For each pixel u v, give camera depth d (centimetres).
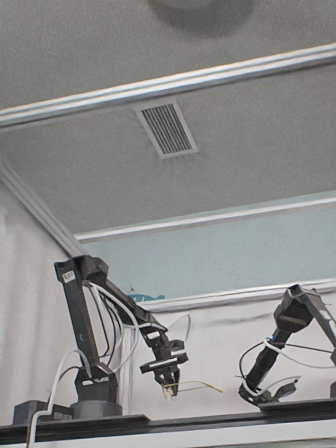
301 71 144.2
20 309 187.0
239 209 317.0
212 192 306.2
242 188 303.7
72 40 219.6
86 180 294.9
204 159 282.4
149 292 312.0
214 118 257.8
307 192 308.1
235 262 305.7
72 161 281.6
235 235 311.7
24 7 206.7
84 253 224.5
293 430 109.8
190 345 259.0
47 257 206.5
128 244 326.7
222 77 145.4
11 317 180.3
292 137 269.9
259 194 308.7
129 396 253.9
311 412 111.6
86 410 132.8
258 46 223.9
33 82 237.3
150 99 151.5
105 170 288.2
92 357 139.1
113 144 271.5
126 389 252.6
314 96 247.5
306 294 148.0
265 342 158.4
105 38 219.1
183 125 260.5
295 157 282.6
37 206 192.3
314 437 108.5
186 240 318.2
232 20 213.4
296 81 239.9
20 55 225.2
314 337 249.1
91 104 152.4
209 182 298.6
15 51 223.5
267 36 219.9
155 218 326.6
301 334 250.8
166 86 148.4
